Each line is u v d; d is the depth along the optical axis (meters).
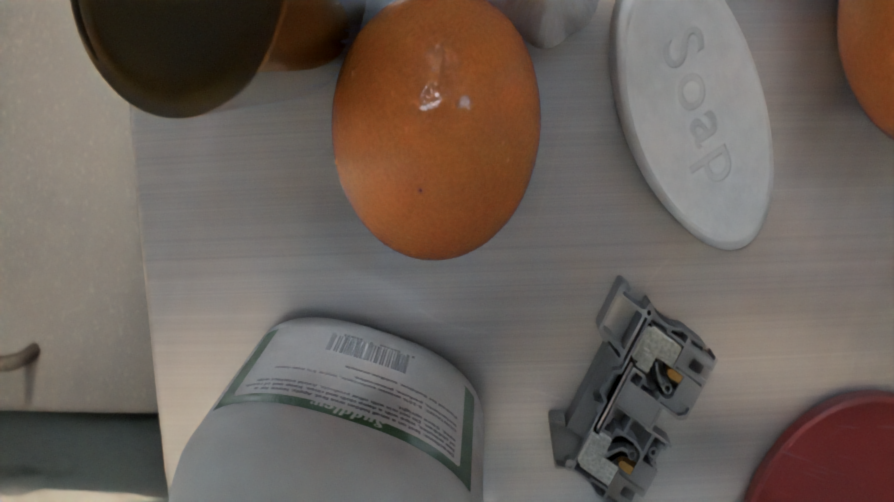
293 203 0.333
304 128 0.327
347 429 0.252
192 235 0.338
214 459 0.231
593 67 0.316
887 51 0.253
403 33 0.255
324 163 0.329
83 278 0.640
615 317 0.334
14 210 0.633
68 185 0.626
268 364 0.287
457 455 0.270
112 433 0.845
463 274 0.334
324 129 0.327
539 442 0.346
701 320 0.332
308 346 0.303
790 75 0.312
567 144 0.322
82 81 0.610
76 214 0.630
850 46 0.270
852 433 0.321
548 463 0.348
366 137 0.257
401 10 0.262
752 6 0.308
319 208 0.333
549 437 0.346
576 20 0.281
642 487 0.336
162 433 0.357
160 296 0.344
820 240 0.323
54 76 0.610
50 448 0.813
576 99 0.319
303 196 0.332
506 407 0.344
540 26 0.282
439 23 0.254
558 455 0.340
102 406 0.661
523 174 0.269
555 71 0.317
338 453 0.239
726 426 0.340
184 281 0.342
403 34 0.255
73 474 0.761
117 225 0.630
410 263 0.335
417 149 0.250
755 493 0.337
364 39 0.265
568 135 0.322
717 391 0.338
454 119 0.248
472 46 0.252
